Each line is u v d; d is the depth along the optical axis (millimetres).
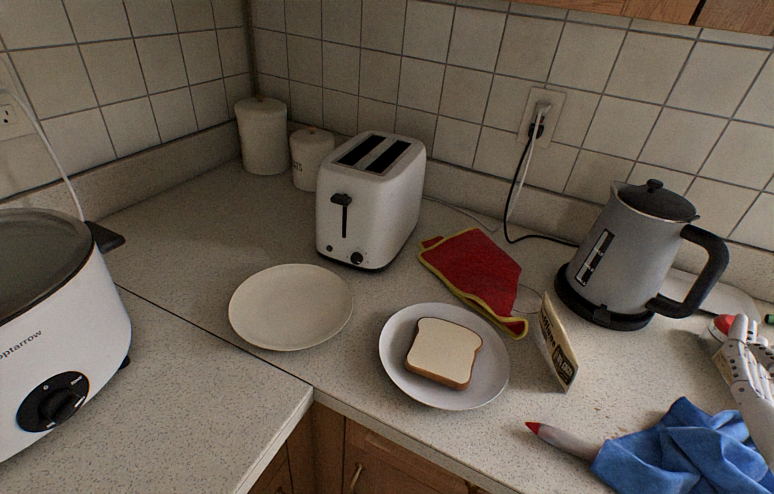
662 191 643
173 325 612
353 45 915
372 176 665
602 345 661
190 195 928
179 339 592
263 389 537
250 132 975
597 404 567
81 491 421
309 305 665
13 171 666
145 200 892
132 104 810
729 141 702
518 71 792
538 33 745
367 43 898
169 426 485
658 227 597
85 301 451
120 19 738
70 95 705
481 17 773
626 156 786
